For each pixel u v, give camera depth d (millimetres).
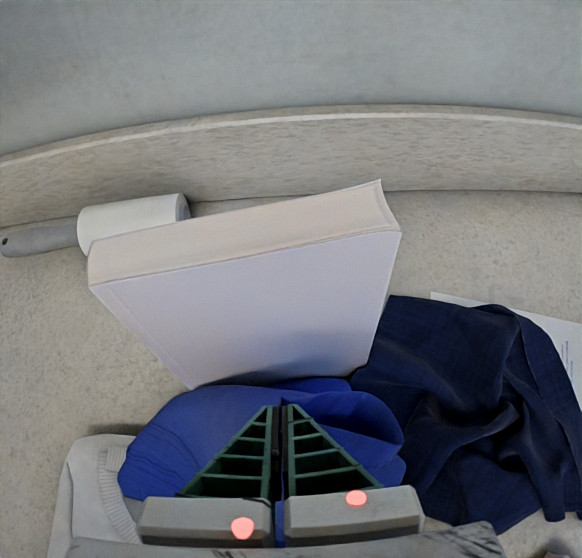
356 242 165
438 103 335
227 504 82
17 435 314
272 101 338
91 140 344
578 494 246
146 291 170
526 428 264
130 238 170
